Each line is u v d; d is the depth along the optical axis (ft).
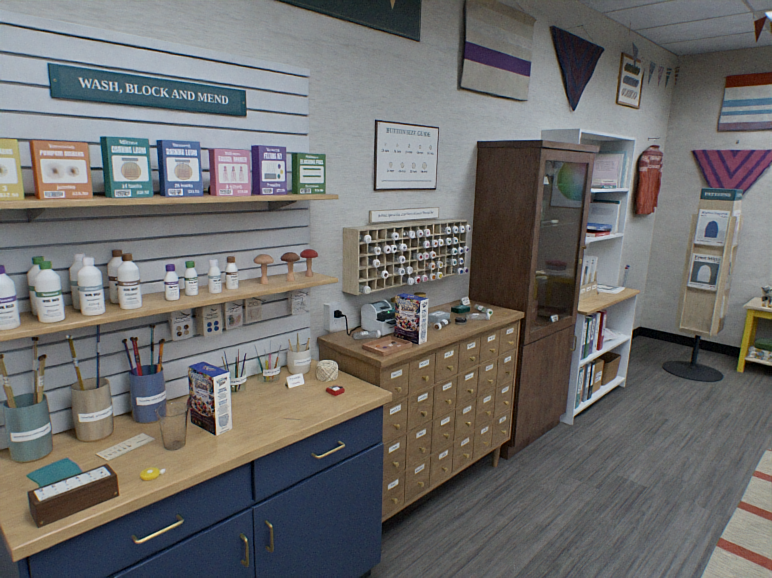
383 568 7.465
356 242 7.581
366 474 6.593
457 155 9.422
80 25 4.871
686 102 16.608
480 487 9.436
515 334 9.446
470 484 9.519
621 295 12.820
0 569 4.835
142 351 5.859
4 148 4.222
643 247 17.444
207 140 5.975
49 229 5.007
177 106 5.630
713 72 15.993
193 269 5.698
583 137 12.489
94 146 5.160
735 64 15.582
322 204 7.407
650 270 18.083
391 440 7.373
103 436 5.301
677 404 13.079
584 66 12.167
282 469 5.575
